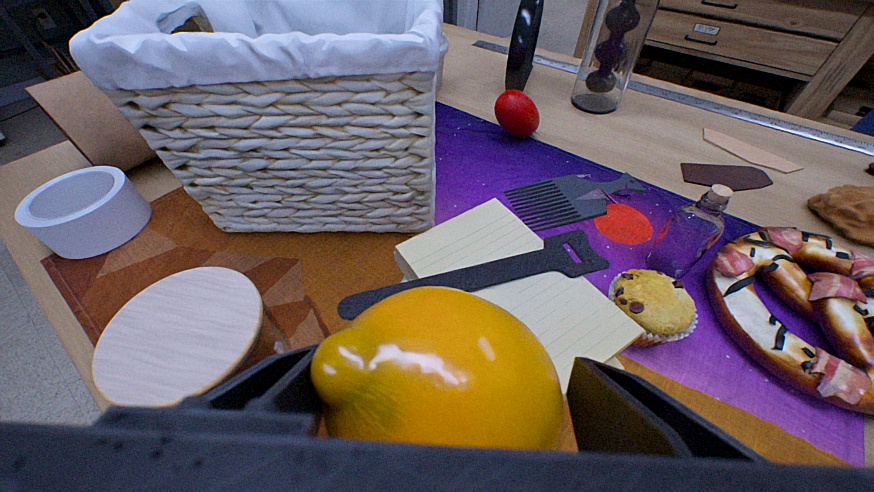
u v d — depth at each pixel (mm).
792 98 1362
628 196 433
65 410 1157
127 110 285
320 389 78
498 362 84
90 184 421
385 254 387
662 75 1685
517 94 469
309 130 299
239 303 249
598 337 231
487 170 478
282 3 426
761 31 1247
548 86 628
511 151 504
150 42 244
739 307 308
